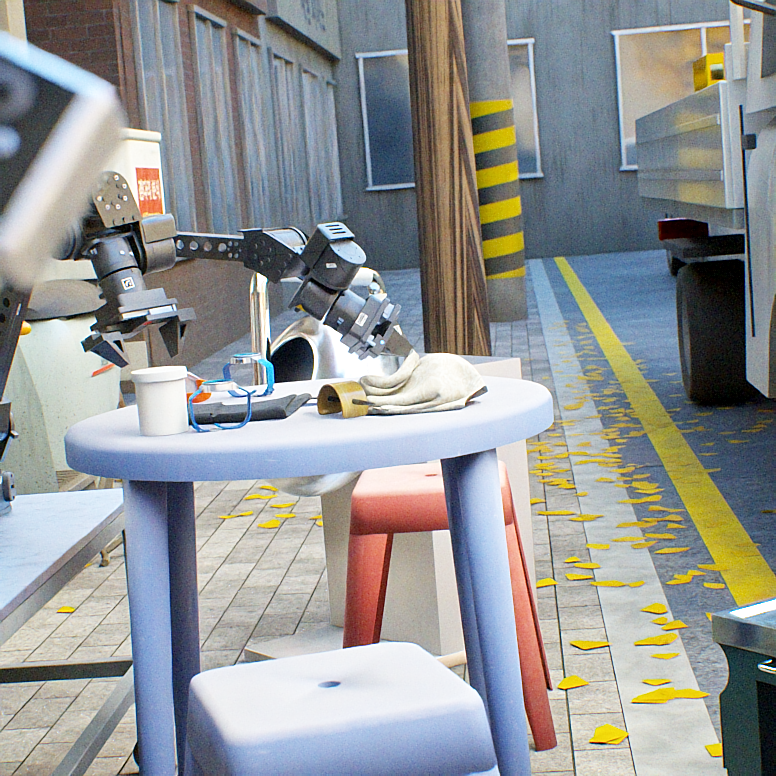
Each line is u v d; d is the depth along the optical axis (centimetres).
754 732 259.7
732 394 696.0
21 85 37.1
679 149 617.9
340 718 174.0
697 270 695.1
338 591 382.1
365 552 302.4
